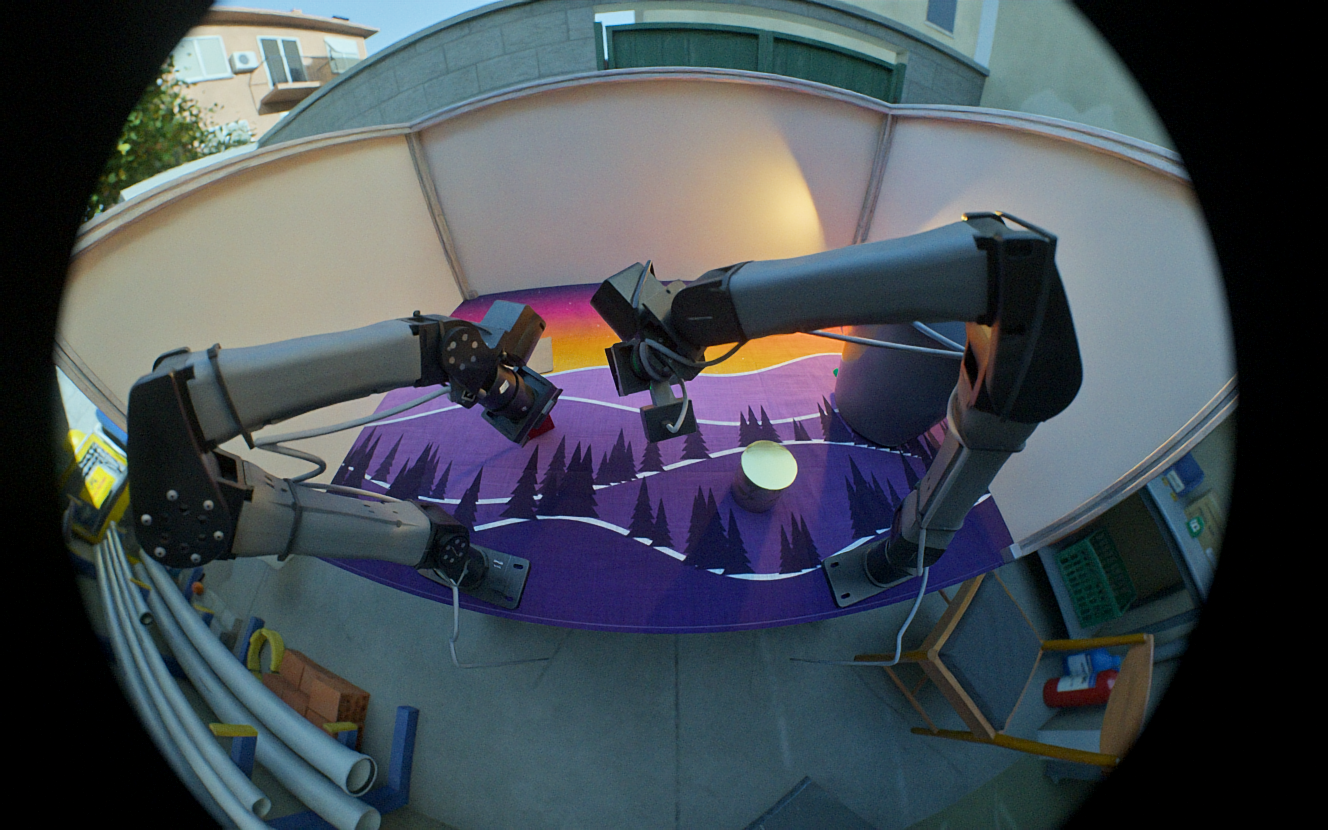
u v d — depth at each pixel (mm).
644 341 297
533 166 692
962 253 101
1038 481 282
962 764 369
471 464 511
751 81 485
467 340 248
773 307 200
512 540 416
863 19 693
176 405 53
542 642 937
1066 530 202
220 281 210
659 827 468
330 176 373
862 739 583
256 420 106
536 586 370
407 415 606
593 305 311
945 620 554
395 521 232
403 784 446
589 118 598
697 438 534
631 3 830
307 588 938
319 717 467
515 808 490
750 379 632
